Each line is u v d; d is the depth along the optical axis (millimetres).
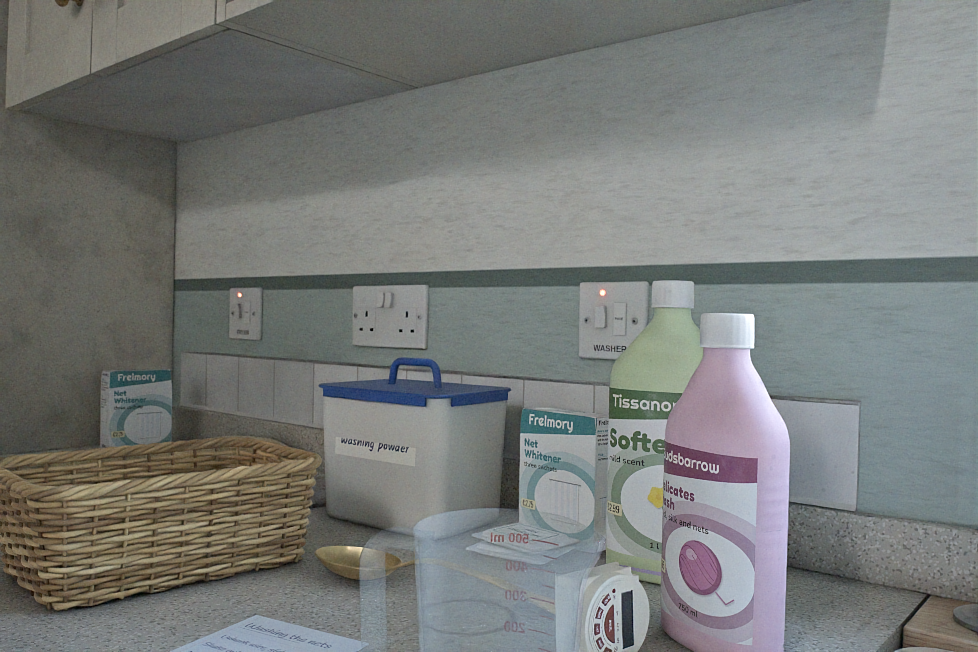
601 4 802
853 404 746
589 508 810
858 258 751
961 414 696
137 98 1185
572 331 953
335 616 624
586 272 941
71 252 1372
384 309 1142
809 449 772
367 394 881
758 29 813
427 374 1092
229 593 669
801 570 762
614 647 536
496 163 1028
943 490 704
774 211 802
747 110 820
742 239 823
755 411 543
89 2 1072
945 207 705
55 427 1357
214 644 562
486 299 1036
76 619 601
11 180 1296
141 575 649
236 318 1373
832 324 766
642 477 720
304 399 1258
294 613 628
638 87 900
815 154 777
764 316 808
